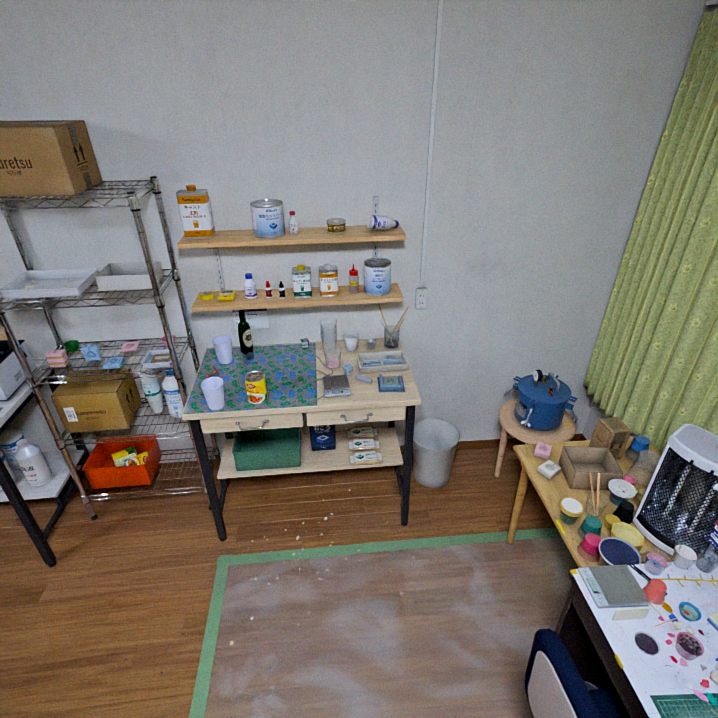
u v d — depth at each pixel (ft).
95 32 4.985
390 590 6.296
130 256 6.230
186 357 7.097
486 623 5.915
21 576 6.575
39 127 4.635
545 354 7.660
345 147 5.765
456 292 6.929
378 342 7.096
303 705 5.189
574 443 6.134
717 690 3.268
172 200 5.910
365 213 6.204
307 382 6.194
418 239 6.455
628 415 6.739
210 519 7.333
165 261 6.304
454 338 7.344
